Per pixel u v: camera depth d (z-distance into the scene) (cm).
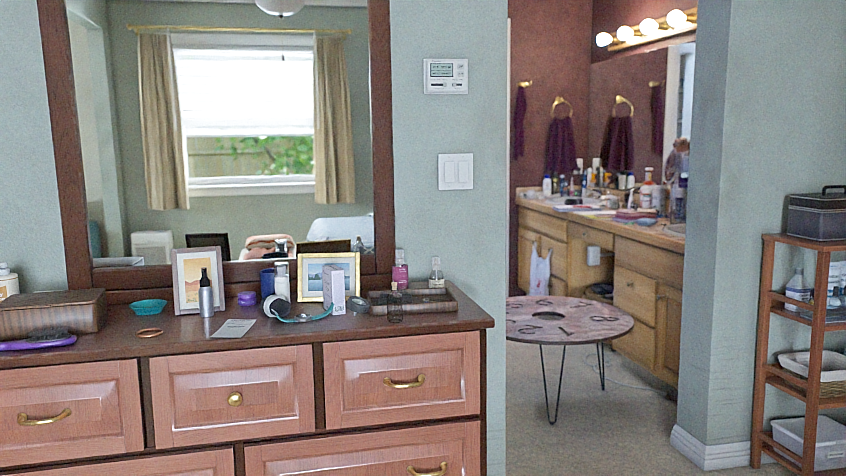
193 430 159.2
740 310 254.2
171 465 159.4
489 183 217.2
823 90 247.0
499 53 211.3
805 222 235.4
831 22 243.3
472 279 221.1
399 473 172.3
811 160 250.5
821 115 248.4
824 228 229.1
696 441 265.7
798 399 266.1
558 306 341.0
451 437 173.7
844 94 249.1
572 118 507.2
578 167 511.8
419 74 207.0
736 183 245.5
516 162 503.2
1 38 182.0
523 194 501.2
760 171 246.8
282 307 172.7
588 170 501.4
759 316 253.5
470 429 174.5
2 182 187.4
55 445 153.1
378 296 190.9
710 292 252.8
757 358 255.8
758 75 240.5
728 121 240.9
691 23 371.8
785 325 259.5
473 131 213.4
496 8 208.9
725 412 259.9
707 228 252.6
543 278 453.1
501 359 227.8
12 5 181.4
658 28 394.0
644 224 349.5
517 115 494.7
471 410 173.7
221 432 160.7
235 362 158.8
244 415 162.0
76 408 152.9
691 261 263.5
